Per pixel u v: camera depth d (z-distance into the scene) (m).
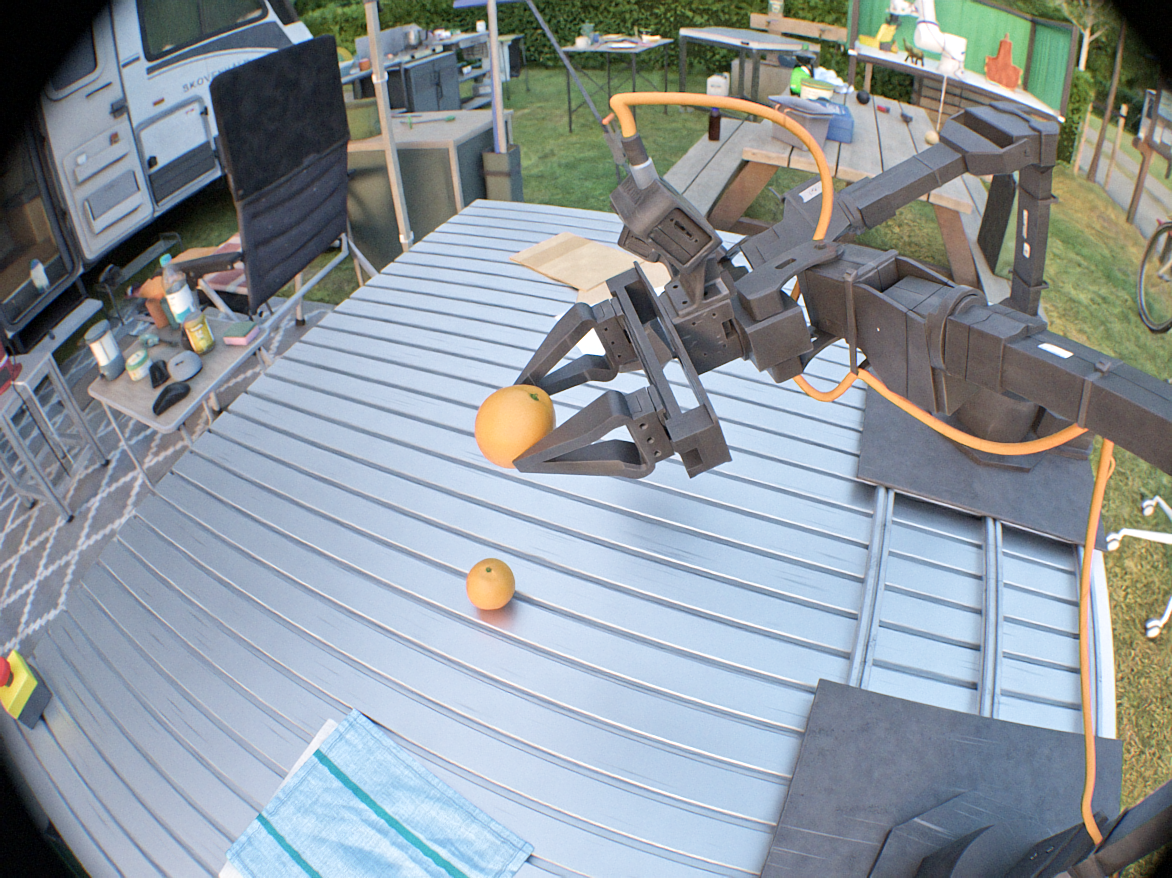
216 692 0.515
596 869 0.421
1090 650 0.497
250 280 1.502
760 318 0.318
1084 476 0.669
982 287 1.697
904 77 4.850
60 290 2.230
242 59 2.863
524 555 0.656
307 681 0.540
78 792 0.393
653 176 0.264
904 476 0.680
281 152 1.388
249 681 0.529
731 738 0.502
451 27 6.125
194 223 3.599
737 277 0.581
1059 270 2.821
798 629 0.577
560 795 0.469
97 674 0.505
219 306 1.551
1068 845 0.240
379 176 1.975
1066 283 2.726
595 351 0.896
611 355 0.391
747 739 0.501
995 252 1.729
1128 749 1.005
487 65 4.998
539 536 0.666
